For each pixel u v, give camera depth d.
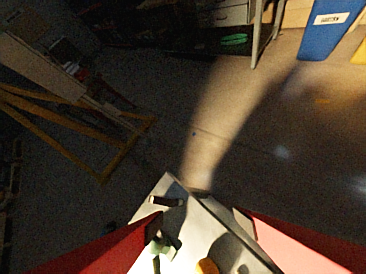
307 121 1.146
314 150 1.034
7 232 2.112
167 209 0.442
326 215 0.854
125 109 2.405
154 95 2.244
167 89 2.175
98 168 1.951
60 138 2.918
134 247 0.053
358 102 1.063
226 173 1.213
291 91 1.326
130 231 0.053
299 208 0.918
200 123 1.591
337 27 1.068
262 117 1.321
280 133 1.187
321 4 1.010
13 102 0.901
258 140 1.235
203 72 2.009
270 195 1.014
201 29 2.292
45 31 3.796
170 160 1.518
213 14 1.354
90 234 1.487
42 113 1.031
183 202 0.432
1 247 1.841
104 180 1.756
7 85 0.862
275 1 1.566
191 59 2.301
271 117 1.285
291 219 0.909
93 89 3.483
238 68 1.759
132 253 0.051
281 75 1.454
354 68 1.192
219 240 0.351
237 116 1.437
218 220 0.375
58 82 0.802
